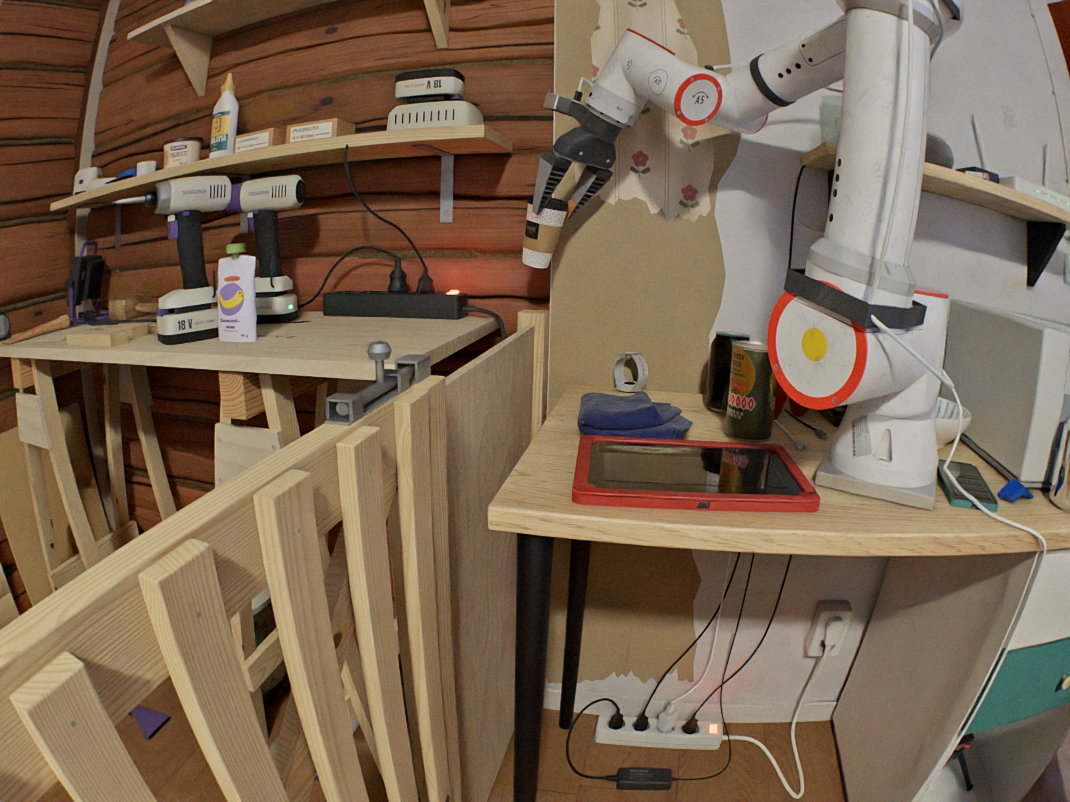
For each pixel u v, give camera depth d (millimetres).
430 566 559
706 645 1170
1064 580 463
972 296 884
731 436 802
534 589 631
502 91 1037
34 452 1050
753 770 1034
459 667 740
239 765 257
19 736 127
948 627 695
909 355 514
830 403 506
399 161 1122
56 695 144
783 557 1090
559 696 1264
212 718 241
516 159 1070
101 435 1487
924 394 566
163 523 260
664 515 575
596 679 1246
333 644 374
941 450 743
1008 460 612
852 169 457
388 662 466
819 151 778
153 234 1280
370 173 1132
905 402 573
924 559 845
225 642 260
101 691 184
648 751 1132
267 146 998
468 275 1139
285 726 357
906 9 353
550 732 1205
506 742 1094
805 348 524
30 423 984
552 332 1087
